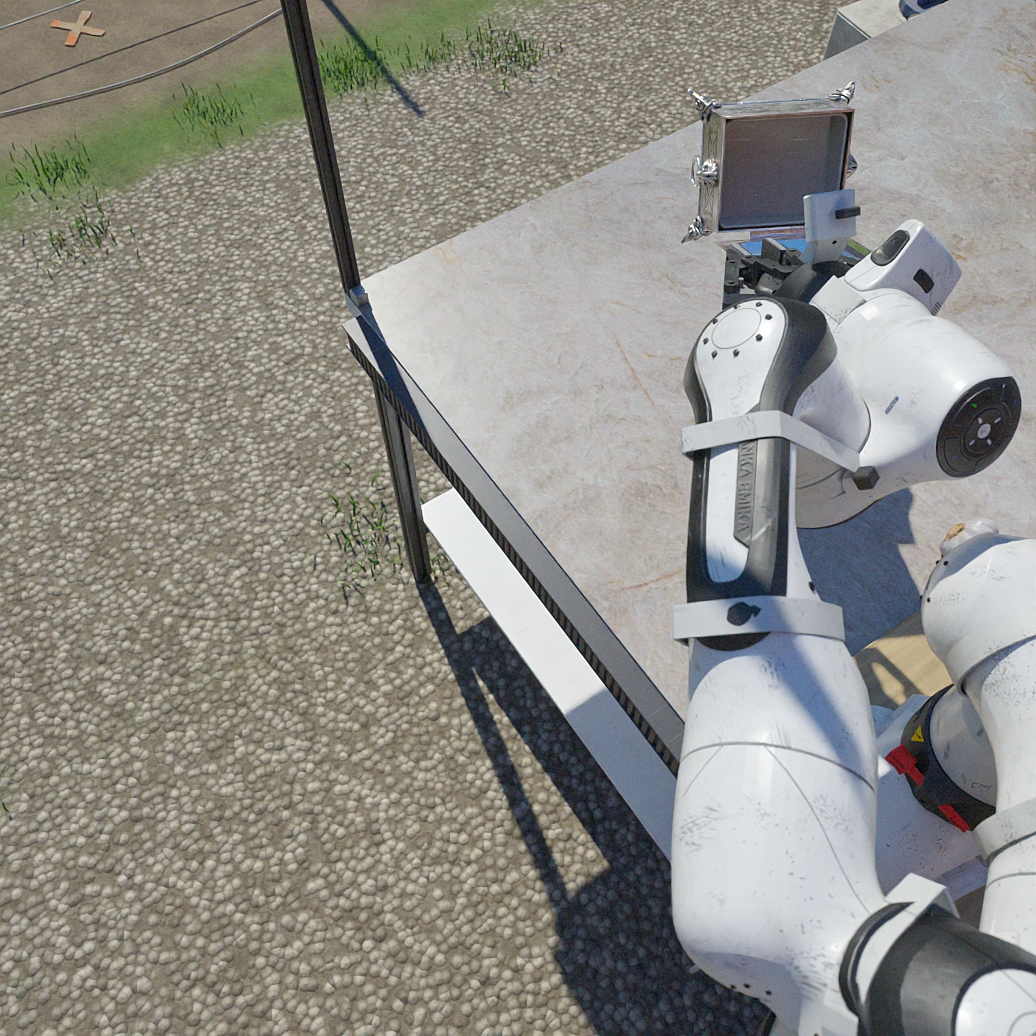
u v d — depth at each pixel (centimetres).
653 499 111.5
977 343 63.4
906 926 44.4
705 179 96.1
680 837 51.9
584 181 138.9
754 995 49.1
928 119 145.7
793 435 58.2
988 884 55.8
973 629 62.5
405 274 129.6
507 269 130.1
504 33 292.1
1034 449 115.0
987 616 61.9
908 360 63.8
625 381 120.3
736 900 47.5
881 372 65.3
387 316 125.8
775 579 53.3
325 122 105.1
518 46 286.6
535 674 163.9
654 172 139.9
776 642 52.8
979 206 136.1
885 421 64.8
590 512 110.5
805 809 49.0
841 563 107.2
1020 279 129.0
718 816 50.1
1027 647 60.0
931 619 65.7
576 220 134.9
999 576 62.2
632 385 120.0
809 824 48.6
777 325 60.7
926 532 109.2
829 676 52.9
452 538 177.4
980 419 61.2
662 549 108.1
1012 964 41.7
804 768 50.1
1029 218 134.9
